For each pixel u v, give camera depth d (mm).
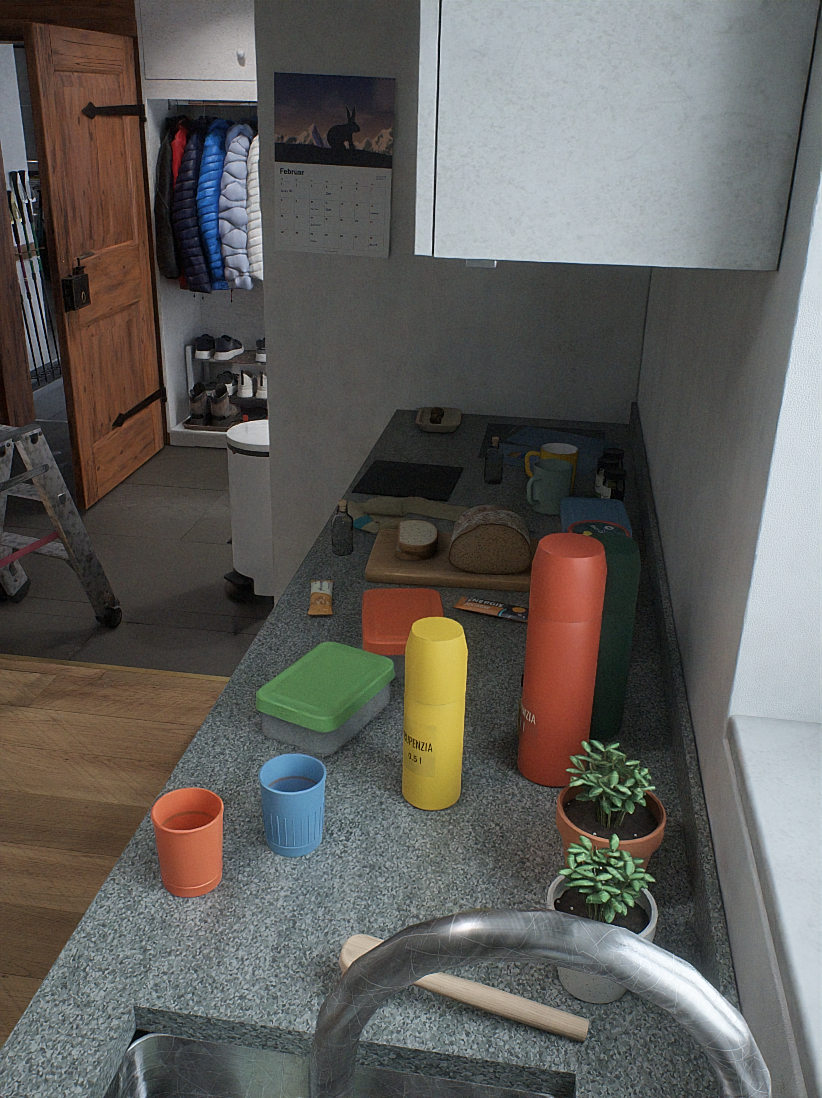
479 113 967
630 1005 949
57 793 2695
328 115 2520
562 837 1067
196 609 3677
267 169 2604
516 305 2634
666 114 941
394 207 2589
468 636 1598
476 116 968
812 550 975
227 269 4874
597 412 2708
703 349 1470
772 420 952
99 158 4357
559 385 2697
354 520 2004
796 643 1015
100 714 3041
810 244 872
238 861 1119
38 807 2640
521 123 964
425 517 2051
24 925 2265
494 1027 924
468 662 1524
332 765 1283
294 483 2932
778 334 957
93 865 2445
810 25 895
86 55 4161
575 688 1192
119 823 2588
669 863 1128
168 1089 972
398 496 2152
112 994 950
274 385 2827
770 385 975
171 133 4853
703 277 1536
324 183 2586
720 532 1192
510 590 1745
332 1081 528
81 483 4450
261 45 2492
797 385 918
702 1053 902
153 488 4798
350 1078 536
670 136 948
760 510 973
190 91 4656
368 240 2623
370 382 2778
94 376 4479
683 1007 470
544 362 2679
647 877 912
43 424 5696
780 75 914
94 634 3492
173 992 954
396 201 2583
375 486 2198
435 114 975
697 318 1567
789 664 1025
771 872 840
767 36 904
